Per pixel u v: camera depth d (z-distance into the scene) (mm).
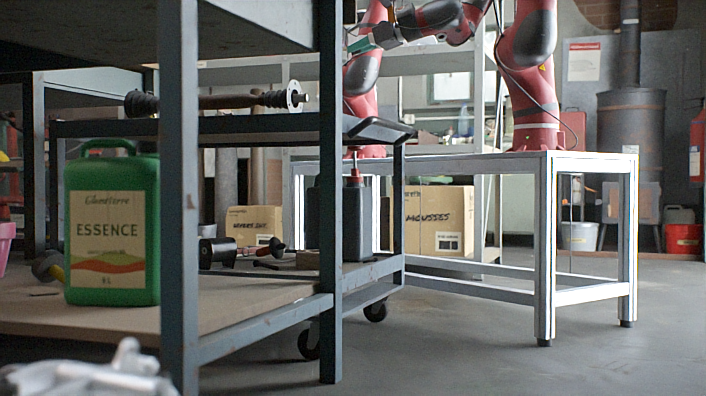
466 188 3229
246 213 3575
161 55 962
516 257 4095
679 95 4752
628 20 4629
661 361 1709
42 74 1977
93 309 1187
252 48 1463
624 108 4235
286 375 1571
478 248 3096
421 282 2219
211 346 1038
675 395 1437
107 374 643
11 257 2264
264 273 1698
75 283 1215
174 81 956
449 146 3134
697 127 3941
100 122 1859
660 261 3909
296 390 1458
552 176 1846
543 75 2084
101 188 1202
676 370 1628
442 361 1697
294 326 2108
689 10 4731
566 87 5008
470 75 5370
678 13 4755
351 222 2026
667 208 4803
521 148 2065
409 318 2235
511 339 1939
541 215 1855
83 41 1401
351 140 2235
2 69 1810
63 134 1904
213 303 1244
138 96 1893
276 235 3552
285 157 3424
